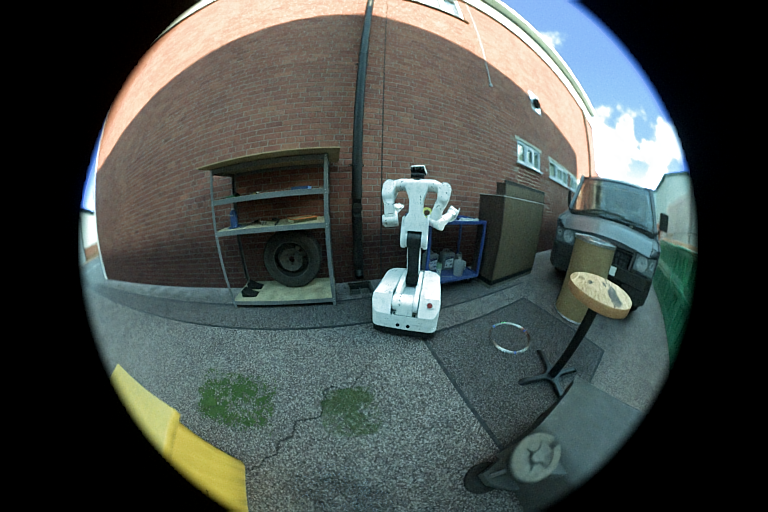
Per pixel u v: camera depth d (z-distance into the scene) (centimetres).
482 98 202.5
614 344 55.2
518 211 186.9
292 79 132.2
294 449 39.2
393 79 165.5
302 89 141.2
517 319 141.1
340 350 117.7
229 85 101.8
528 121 240.2
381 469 36.4
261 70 111.5
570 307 118.2
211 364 69.3
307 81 139.3
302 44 112.9
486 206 200.7
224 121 119.7
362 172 193.5
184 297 127.9
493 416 58.2
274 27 80.9
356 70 149.8
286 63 119.3
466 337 129.4
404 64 160.2
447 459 39.1
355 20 112.9
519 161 258.2
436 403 75.5
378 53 146.5
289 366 94.8
